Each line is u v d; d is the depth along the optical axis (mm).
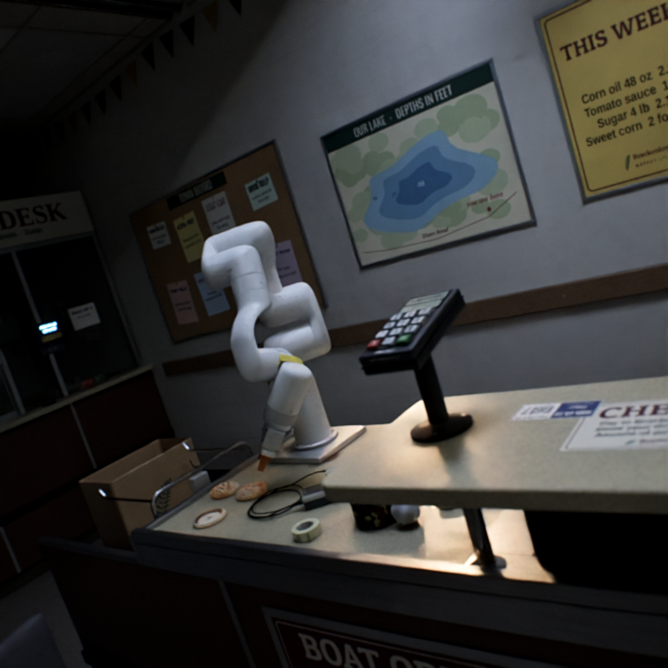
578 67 2196
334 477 786
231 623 1225
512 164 2446
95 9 2706
